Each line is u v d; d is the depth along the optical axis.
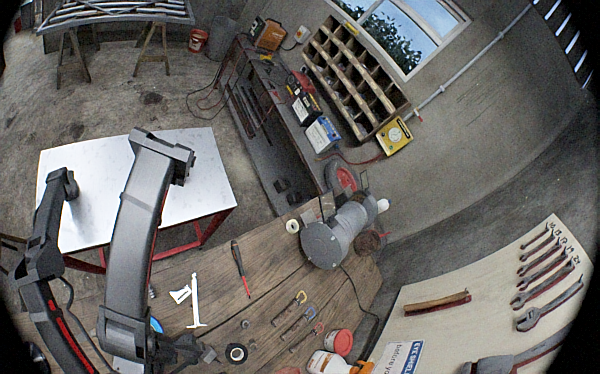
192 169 0.598
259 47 1.756
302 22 1.628
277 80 1.600
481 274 0.407
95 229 0.307
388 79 1.213
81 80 0.963
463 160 0.943
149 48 1.732
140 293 0.128
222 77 2.057
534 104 0.437
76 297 0.454
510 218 0.473
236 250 0.559
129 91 1.362
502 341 0.128
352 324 0.686
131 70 1.451
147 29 1.536
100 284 0.643
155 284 0.378
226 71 2.447
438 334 0.349
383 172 1.408
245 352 0.404
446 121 0.989
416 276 0.776
